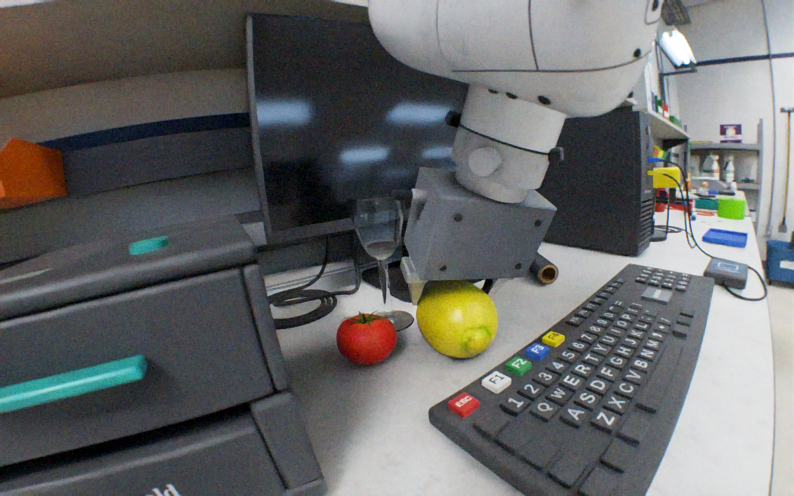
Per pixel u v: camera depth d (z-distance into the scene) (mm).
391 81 438
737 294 296
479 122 195
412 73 458
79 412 75
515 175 201
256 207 596
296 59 357
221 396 110
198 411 104
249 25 317
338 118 397
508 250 252
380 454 181
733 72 2084
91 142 387
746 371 177
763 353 188
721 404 157
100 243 178
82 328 76
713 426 142
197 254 101
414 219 261
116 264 88
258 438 119
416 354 302
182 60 415
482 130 195
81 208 394
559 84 99
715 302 301
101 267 85
